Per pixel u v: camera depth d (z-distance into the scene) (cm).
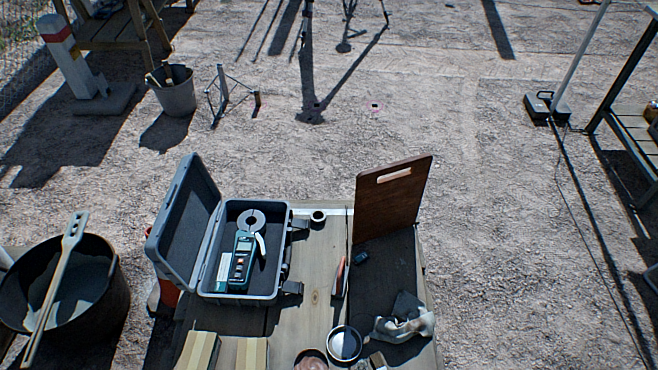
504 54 314.2
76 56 243.5
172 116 257.8
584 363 153.8
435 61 306.2
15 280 151.6
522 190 215.6
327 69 297.8
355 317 110.3
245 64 302.5
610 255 187.5
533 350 157.4
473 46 322.6
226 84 262.5
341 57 309.7
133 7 259.1
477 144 241.0
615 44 327.5
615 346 158.2
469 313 168.1
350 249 125.5
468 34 336.6
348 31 339.0
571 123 255.4
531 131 249.7
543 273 181.0
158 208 206.5
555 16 362.1
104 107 256.3
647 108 223.9
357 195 107.4
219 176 222.3
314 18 355.8
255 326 108.4
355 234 121.6
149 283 177.2
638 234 195.8
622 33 340.9
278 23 349.0
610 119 228.0
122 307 161.2
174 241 102.7
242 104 267.9
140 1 296.9
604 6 204.2
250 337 106.4
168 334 161.5
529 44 325.7
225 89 263.8
